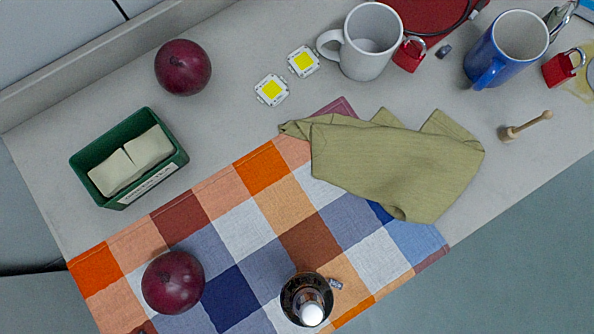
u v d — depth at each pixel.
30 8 0.465
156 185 0.587
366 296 0.560
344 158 0.591
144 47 0.616
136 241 0.576
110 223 0.582
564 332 1.391
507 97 0.621
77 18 0.516
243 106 0.617
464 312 1.402
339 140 0.590
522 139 0.609
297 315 0.370
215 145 0.605
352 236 0.579
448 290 1.416
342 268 0.571
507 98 0.621
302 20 0.644
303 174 0.596
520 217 1.465
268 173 0.596
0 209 0.837
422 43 0.557
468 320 1.397
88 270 0.567
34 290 1.149
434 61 0.632
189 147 0.604
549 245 1.447
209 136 0.607
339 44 0.637
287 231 0.580
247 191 0.591
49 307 1.167
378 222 0.583
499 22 0.566
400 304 1.406
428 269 1.429
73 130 0.608
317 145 0.594
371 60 0.546
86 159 0.565
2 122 0.582
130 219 0.583
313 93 0.621
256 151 0.602
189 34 0.639
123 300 0.561
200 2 0.599
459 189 0.577
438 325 1.393
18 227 0.963
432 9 0.644
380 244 0.577
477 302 1.408
